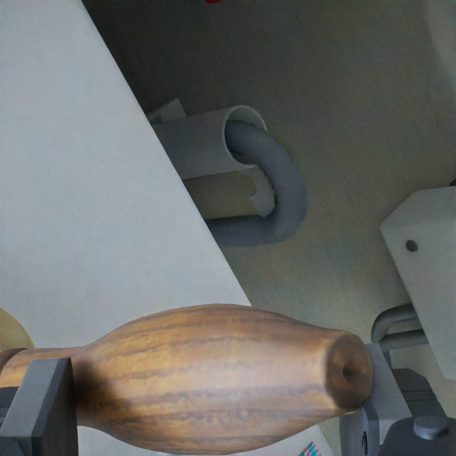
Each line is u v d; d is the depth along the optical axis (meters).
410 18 0.635
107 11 0.796
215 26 0.736
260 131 0.696
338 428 0.880
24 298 0.317
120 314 0.340
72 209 0.331
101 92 0.341
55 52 0.331
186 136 0.716
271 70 0.725
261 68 0.729
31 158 0.322
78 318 0.329
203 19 0.740
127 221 0.344
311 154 0.741
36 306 0.319
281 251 0.812
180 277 0.357
